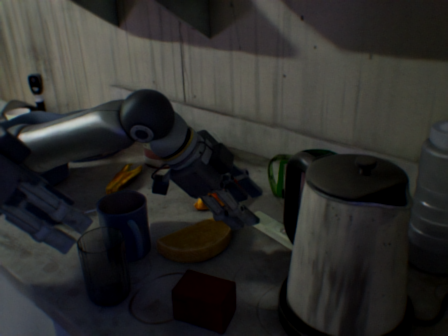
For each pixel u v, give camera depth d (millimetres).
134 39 1314
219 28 1092
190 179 661
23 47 1771
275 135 1070
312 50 949
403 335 578
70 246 550
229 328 628
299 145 1034
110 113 628
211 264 754
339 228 519
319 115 993
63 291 709
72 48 1545
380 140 919
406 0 794
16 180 474
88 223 555
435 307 648
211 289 624
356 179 527
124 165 1107
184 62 1212
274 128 1067
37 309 828
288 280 626
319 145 998
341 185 519
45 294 705
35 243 828
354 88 916
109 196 784
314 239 546
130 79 1393
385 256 524
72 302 687
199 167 647
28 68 1805
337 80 935
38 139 669
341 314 553
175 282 718
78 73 1576
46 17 1585
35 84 1579
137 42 1310
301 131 1040
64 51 1585
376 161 527
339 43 904
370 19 847
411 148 882
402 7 802
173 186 1001
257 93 1085
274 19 983
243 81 1101
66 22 1514
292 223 700
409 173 883
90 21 1424
